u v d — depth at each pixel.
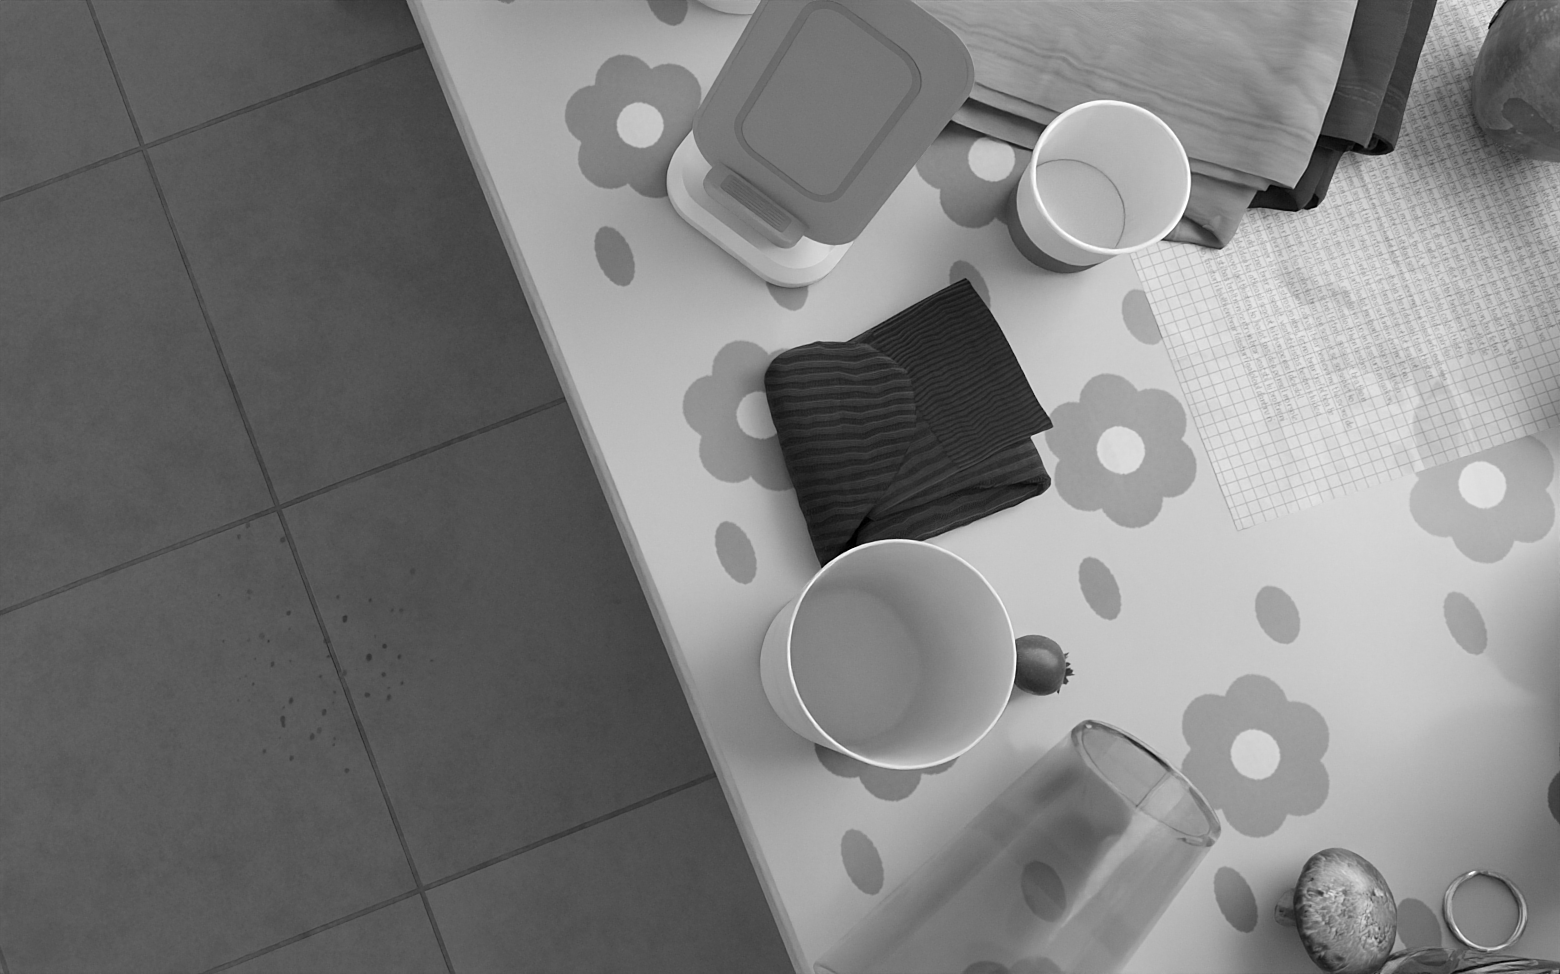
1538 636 0.737
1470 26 0.773
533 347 1.519
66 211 1.536
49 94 1.550
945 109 0.653
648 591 0.744
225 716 1.475
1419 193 0.763
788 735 0.731
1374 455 0.747
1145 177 0.735
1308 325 0.755
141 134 1.545
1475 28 0.773
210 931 1.451
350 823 1.463
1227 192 0.748
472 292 1.526
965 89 0.641
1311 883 0.694
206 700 1.477
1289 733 0.731
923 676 0.726
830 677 0.731
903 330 0.744
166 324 1.522
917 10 0.630
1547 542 0.742
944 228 0.761
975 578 0.642
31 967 1.447
